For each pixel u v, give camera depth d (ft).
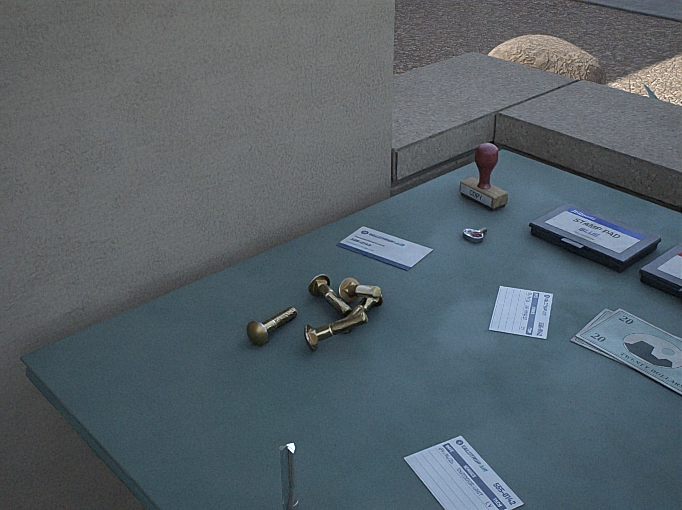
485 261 2.731
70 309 2.560
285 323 2.433
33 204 2.345
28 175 2.302
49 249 2.433
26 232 2.362
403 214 3.029
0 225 2.301
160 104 2.505
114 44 2.330
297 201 3.057
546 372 2.222
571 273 2.660
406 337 2.367
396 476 1.898
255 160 2.844
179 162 2.632
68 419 2.121
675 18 14.371
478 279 2.634
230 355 2.301
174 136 2.582
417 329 2.400
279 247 2.826
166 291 2.793
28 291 2.437
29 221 2.356
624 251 2.685
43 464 2.713
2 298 2.389
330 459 1.948
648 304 2.501
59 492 2.804
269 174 2.912
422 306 2.504
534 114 3.642
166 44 2.442
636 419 2.058
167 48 2.450
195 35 2.498
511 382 2.187
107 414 2.093
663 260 2.633
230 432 2.031
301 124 2.927
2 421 2.544
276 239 3.056
